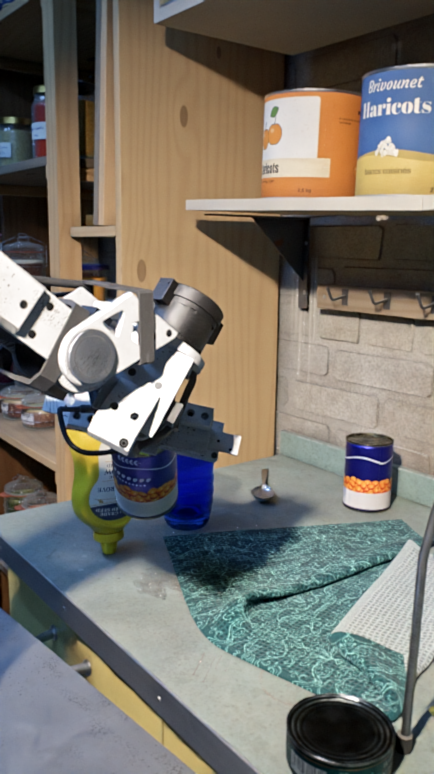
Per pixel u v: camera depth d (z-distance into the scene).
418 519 1.082
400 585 0.858
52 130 1.283
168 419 0.590
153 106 1.163
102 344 0.533
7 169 1.485
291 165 1.025
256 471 1.304
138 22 1.125
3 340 0.551
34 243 1.901
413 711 0.632
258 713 0.627
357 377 1.265
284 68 1.333
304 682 0.667
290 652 0.717
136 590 0.848
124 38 1.115
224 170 1.267
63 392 0.537
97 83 1.167
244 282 1.333
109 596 0.833
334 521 1.070
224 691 0.658
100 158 1.184
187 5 1.014
